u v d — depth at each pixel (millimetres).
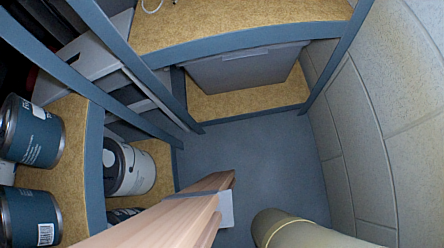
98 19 191
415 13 148
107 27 209
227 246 617
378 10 226
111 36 227
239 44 309
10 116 143
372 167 342
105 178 422
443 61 126
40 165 207
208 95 672
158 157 618
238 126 768
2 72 1336
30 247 124
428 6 119
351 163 441
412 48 179
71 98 281
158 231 137
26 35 129
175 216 182
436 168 156
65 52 371
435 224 136
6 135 131
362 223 376
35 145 186
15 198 130
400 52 209
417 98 192
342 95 444
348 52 368
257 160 715
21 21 610
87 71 323
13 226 102
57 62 196
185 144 768
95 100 289
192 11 305
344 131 464
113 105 345
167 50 290
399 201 241
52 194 219
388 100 267
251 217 646
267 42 312
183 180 721
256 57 473
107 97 327
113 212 409
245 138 748
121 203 576
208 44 297
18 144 153
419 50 166
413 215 195
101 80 631
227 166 721
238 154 731
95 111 286
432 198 156
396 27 199
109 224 379
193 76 521
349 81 395
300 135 726
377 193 320
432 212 150
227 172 615
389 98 264
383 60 258
